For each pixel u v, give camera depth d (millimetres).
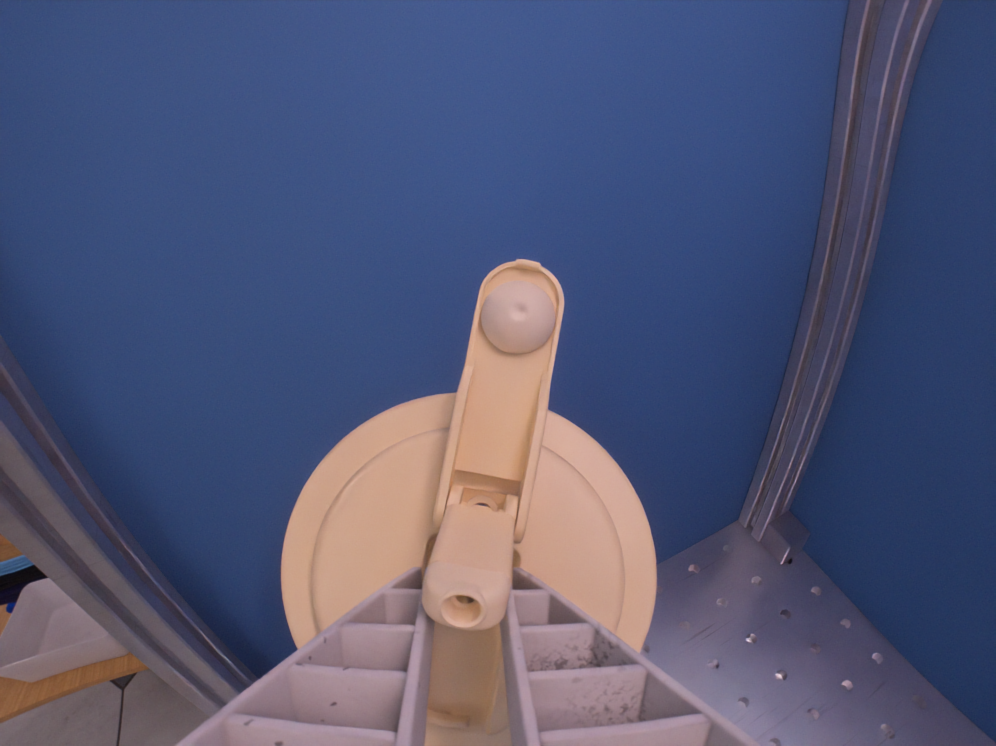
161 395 247
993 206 275
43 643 921
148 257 211
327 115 215
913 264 345
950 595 371
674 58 263
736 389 453
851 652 447
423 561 131
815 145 341
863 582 471
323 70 203
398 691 78
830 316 404
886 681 415
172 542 295
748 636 493
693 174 311
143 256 210
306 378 279
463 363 317
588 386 370
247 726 61
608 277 327
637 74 261
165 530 289
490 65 231
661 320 366
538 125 257
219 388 260
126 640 268
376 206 247
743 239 359
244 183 215
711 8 252
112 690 1113
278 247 237
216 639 348
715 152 309
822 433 494
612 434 410
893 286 370
